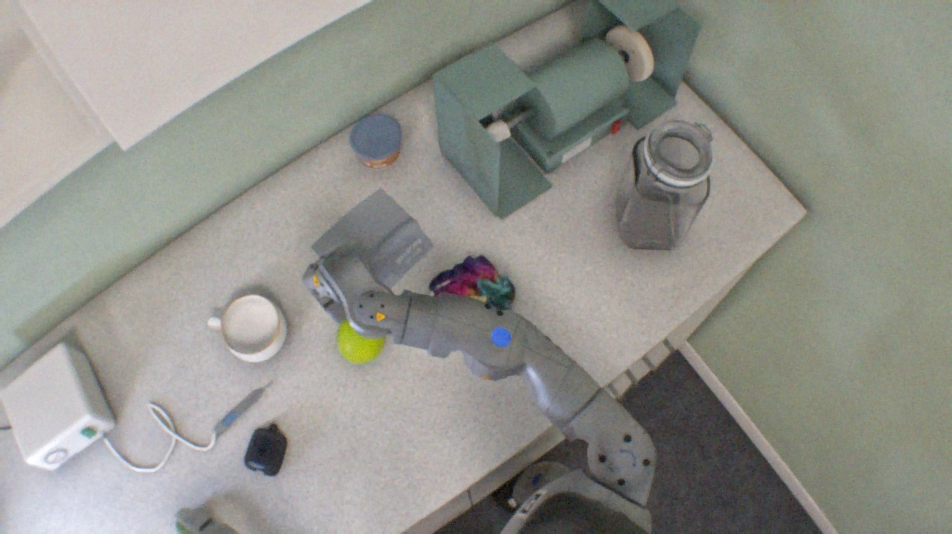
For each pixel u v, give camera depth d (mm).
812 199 1064
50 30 329
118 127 429
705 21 1047
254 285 1029
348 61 1016
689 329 1506
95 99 395
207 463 916
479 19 1135
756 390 1612
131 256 1022
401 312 711
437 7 1042
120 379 966
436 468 916
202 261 1047
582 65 997
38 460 836
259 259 1047
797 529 1655
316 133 1108
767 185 1090
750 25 960
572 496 519
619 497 670
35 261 865
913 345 993
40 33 341
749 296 1417
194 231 1069
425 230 1063
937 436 1025
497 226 1064
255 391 953
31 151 437
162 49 405
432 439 933
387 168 1109
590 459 691
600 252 1044
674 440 1780
